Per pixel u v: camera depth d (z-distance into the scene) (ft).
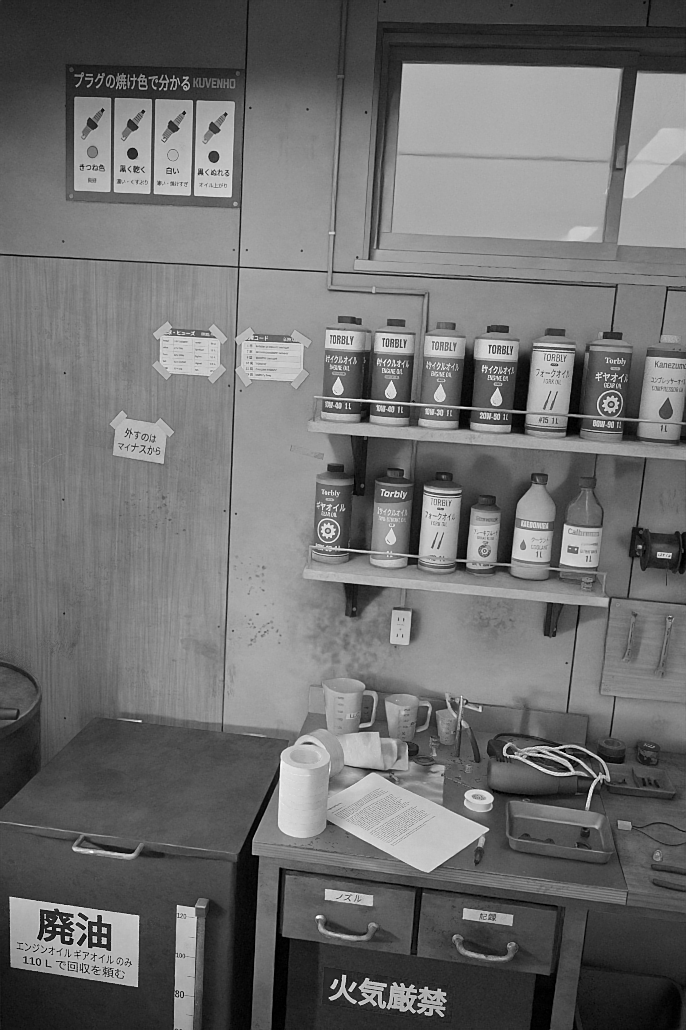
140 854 5.593
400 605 7.030
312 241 6.597
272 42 6.376
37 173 6.783
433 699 7.093
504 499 6.763
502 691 7.048
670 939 7.248
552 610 6.818
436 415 6.029
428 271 6.514
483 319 6.537
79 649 7.481
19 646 7.552
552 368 5.868
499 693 7.055
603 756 6.686
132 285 6.843
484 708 7.043
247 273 6.708
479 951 5.336
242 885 5.768
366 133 6.404
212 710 7.419
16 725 6.414
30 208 6.841
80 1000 5.860
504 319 6.517
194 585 7.233
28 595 7.452
